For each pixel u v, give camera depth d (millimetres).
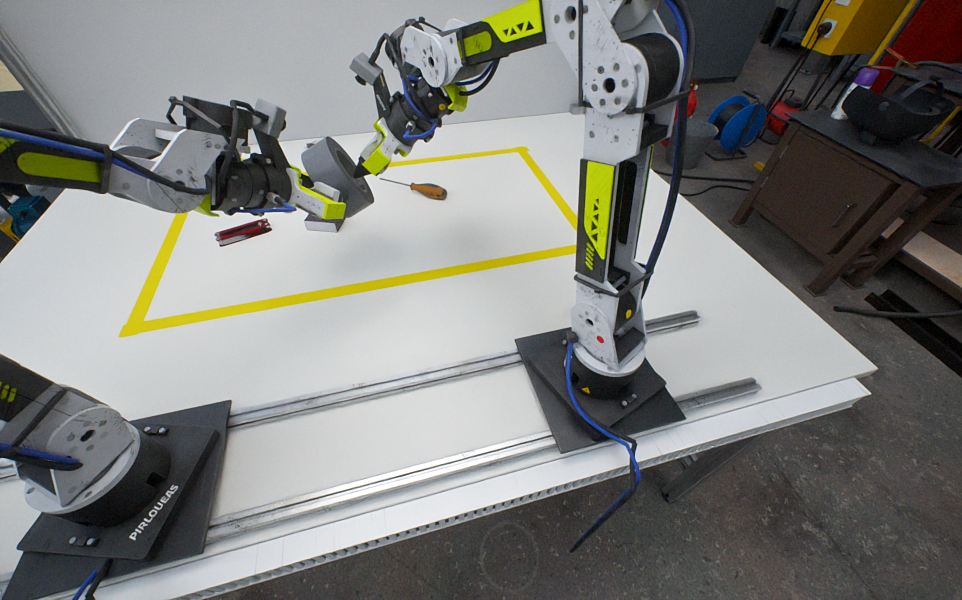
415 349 629
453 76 453
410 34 463
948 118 2320
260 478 490
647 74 289
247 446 518
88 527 416
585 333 482
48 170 288
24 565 404
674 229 858
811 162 1715
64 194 934
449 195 946
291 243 813
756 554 1088
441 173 1018
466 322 669
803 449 1294
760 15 3347
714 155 2730
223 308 686
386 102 539
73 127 978
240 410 532
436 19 1022
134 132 386
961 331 1649
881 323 1676
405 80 497
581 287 455
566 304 700
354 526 457
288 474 494
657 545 1101
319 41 991
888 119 1436
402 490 480
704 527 1133
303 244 811
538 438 509
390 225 860
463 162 1060
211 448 488
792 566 1069
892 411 1392
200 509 442
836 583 1043
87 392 571
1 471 474
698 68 3569
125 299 700
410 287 727
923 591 1033
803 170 1753
